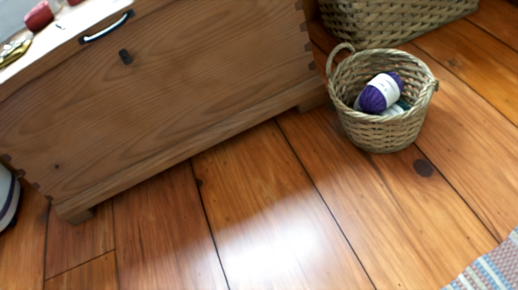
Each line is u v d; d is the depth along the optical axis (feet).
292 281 2.286
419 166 2.581
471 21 3.590
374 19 3.290
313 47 4.027
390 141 2.788
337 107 2.692
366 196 2.557
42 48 2.156
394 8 3.254
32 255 3.096
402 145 2.690
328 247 2.378
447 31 3.580
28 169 2.613
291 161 2.989
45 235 3.235
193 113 2.908
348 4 3.248
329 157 2.902
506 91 2.776
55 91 2.308
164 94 2.691
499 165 2.344
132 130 2.789
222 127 3.083
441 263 2.043
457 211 2.237
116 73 2.422
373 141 2.647
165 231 2.863
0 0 2.899
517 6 3.545
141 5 2.129
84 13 2.348
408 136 2.603
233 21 2.504
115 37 2.248
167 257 2.684
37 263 3.005
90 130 2.633
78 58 2.231
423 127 2.813
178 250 2.703
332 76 2.813
